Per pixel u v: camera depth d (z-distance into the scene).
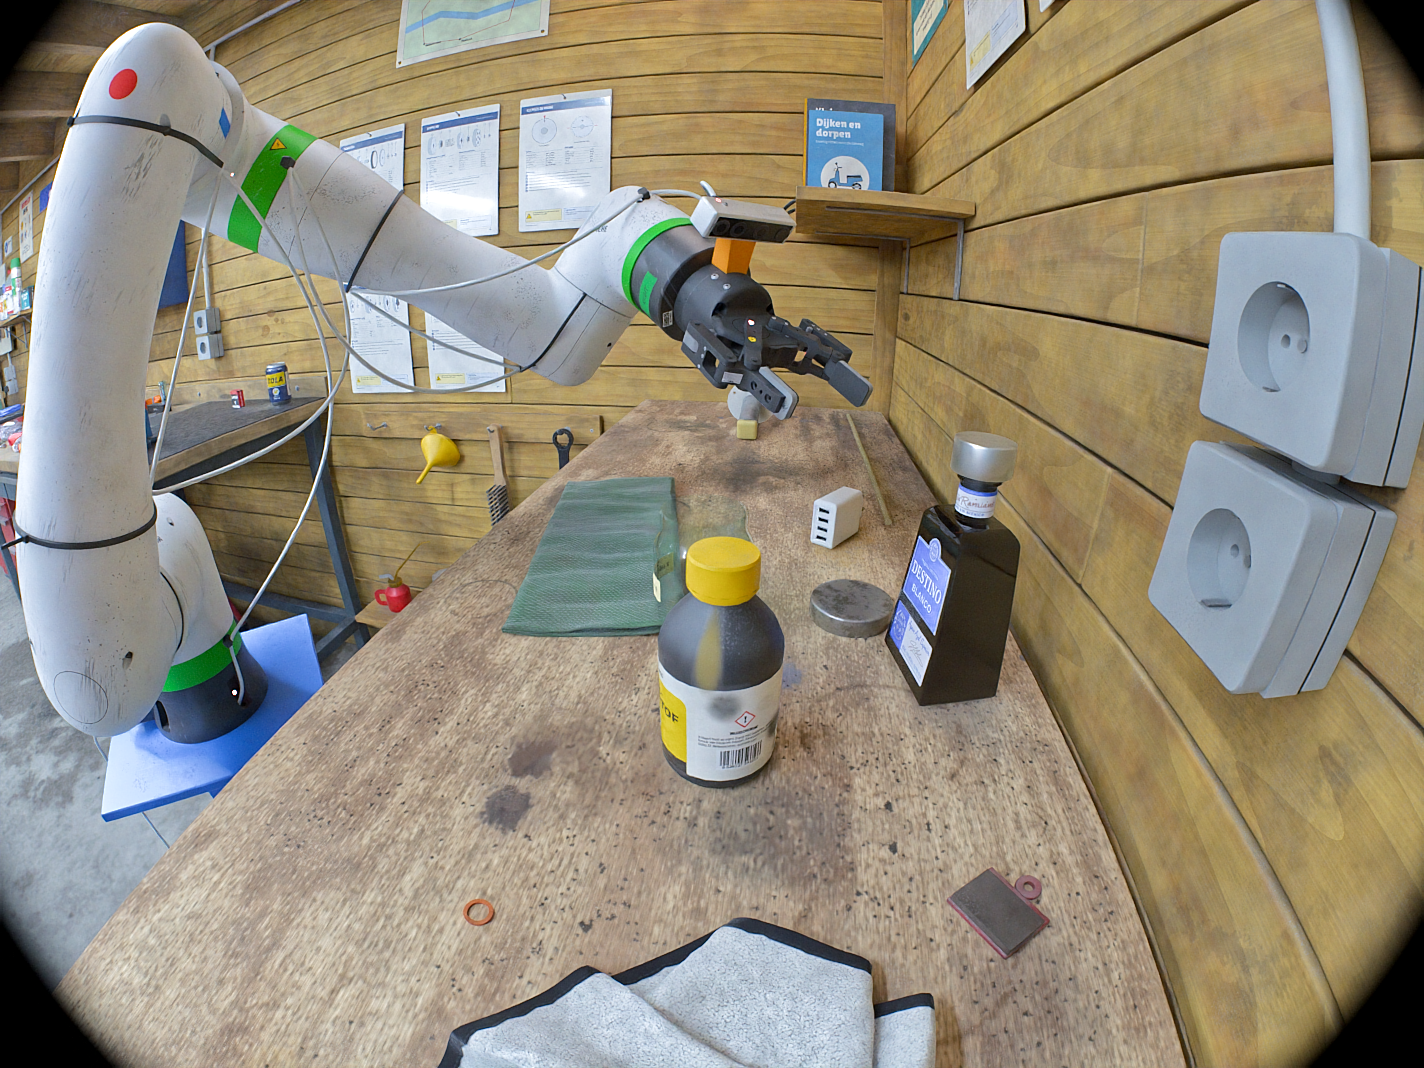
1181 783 0.218
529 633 0.436
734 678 0.268
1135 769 0.263
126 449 0.260
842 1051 0.149
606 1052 0.152
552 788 0.297
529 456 1.399
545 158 1.117
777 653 0.282
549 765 0.313
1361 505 0.116
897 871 0.246
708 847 0.265
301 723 0.317
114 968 0.118
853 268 1.138
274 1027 0.133
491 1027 0.151
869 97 0.994
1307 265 0.110
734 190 1.110
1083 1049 0.138
